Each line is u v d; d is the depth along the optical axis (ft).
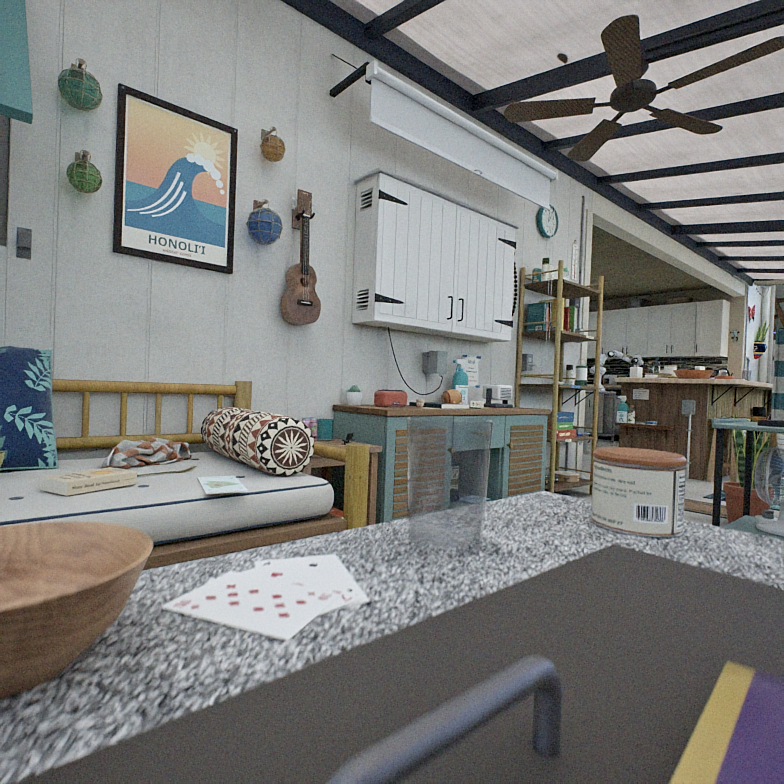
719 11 6.605
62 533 0.915
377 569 1.194
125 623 0.885
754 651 0.846
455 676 0.738
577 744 0.604
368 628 0.901
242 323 6.994
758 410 17.516
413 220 8.243
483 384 10.630
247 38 6.899
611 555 1.326
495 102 9.438
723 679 0.641
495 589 1.101
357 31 7.971
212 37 6.580
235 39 6.787
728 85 8.176
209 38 6.555
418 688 0.705
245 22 6.872
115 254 5.912
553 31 7.430
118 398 5.987
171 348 6.372
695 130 8.279
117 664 0.758
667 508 1.552
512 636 0.865
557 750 0.586
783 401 5.166
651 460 1.551
